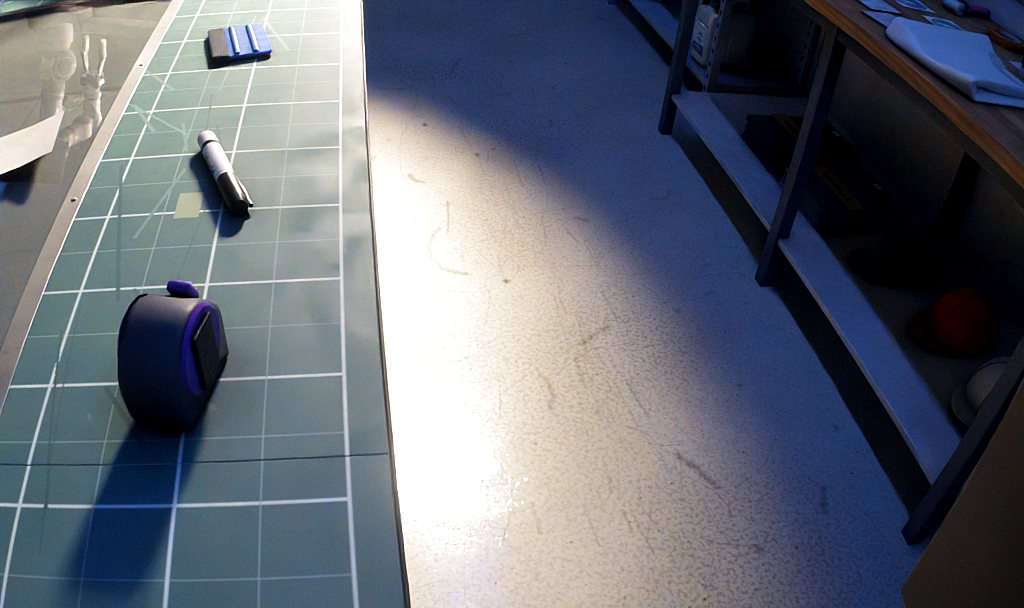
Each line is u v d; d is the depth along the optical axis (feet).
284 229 2.078
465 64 10.279
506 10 12.070
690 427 5.692
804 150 6.166
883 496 5.280
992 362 5.245
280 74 2.824
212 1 3.444
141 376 1.428
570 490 5.187
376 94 9.406
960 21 5.772
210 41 2.978
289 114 2.581
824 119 6.000
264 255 1.986
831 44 5.597
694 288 6.956
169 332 1.438
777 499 5.227
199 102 2.623
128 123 2.489
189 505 1.396
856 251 6.614
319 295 1.884
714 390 6.001
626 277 6.996
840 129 8.633
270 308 1.835
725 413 5.822
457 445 5.407
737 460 5.478
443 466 5.259
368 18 11.420
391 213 7.470
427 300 6.545
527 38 11.183
